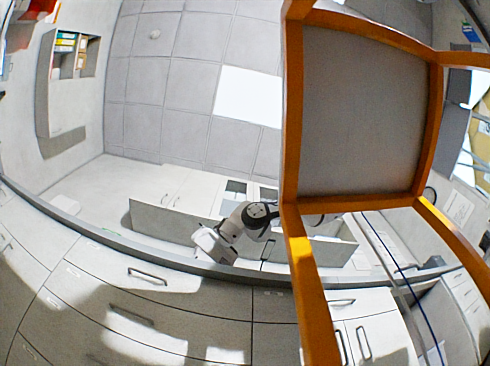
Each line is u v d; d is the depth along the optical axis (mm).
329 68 269
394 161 336
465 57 117
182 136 2234
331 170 351
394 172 347
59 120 1095
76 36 915
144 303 389
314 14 207
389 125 303
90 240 492
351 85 279
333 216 672
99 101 1916
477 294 384
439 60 192
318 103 298
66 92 1071
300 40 230
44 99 872
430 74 235
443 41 1106
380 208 355
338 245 1306
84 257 426
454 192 1252
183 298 442
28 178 987
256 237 672
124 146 2301
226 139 2241
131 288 413
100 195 1544
